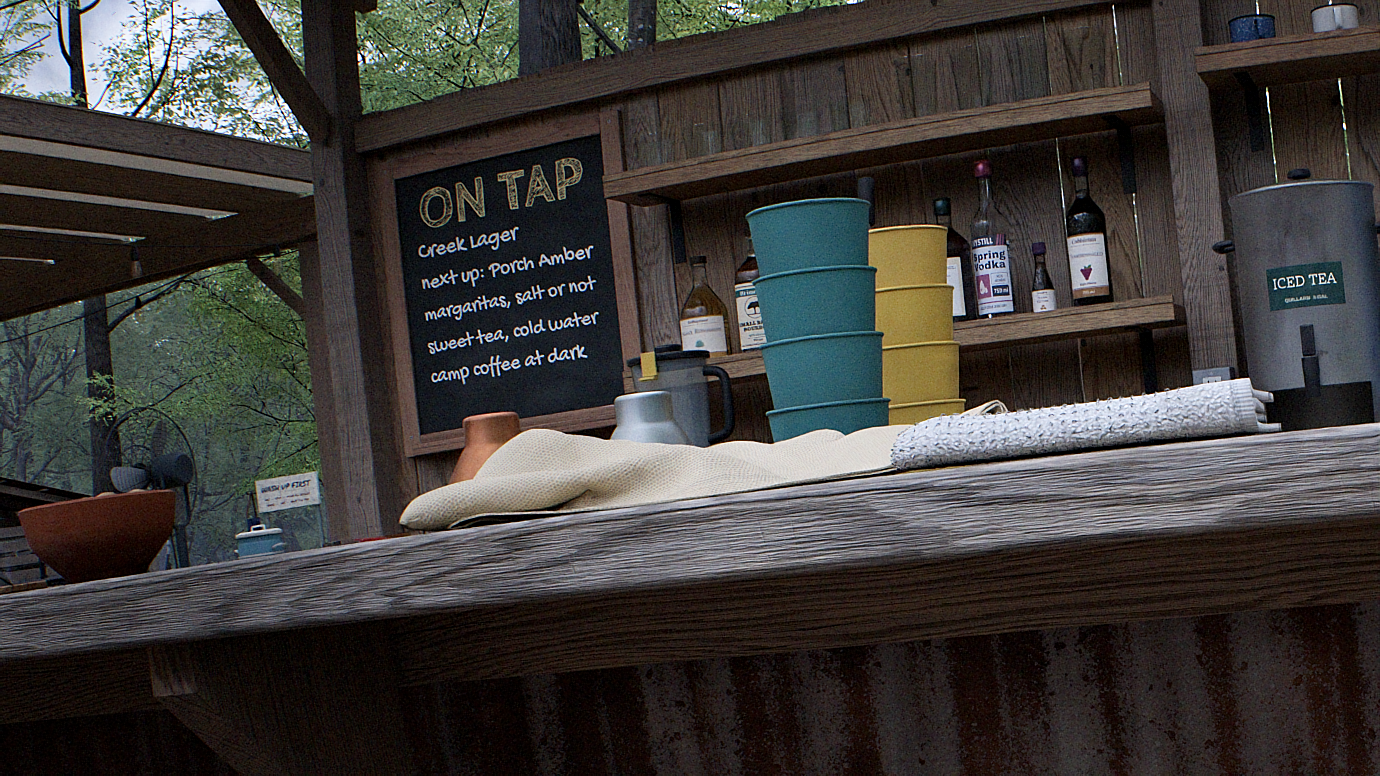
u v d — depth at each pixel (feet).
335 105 10.951
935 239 4.430
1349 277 8.955
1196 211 10.042
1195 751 3.313
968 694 3.376
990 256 10.090
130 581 2.689
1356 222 8.966
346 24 11.029
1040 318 9.899
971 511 2.398
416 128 11.040
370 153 11.232
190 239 24.164
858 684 3.409
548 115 10.984
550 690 3.511
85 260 24.599
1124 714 3.305
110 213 23.375
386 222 11.234
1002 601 3.222
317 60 10.932
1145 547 3.160
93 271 24.594
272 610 2.635
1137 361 10.526
